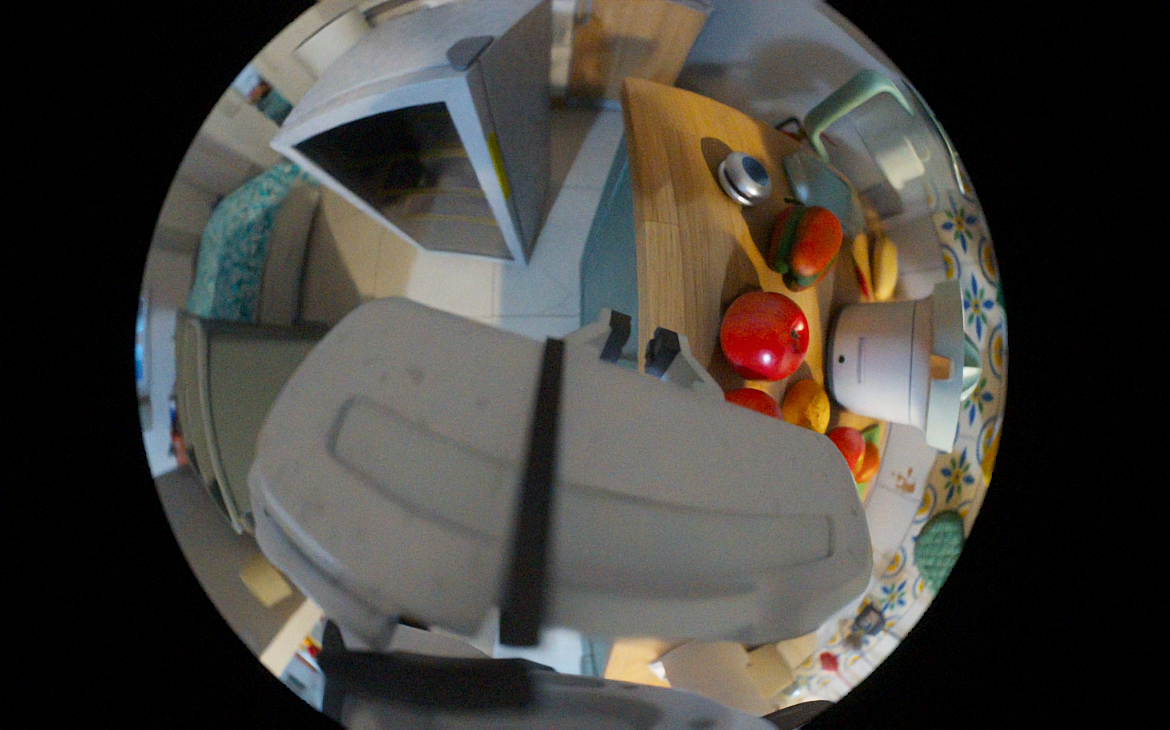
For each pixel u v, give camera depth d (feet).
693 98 0.631
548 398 0.173
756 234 0.666
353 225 3.083
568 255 3.378
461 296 3.300
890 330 0.400
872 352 0.471
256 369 1.000
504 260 3.144
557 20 1.335
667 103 0.626
